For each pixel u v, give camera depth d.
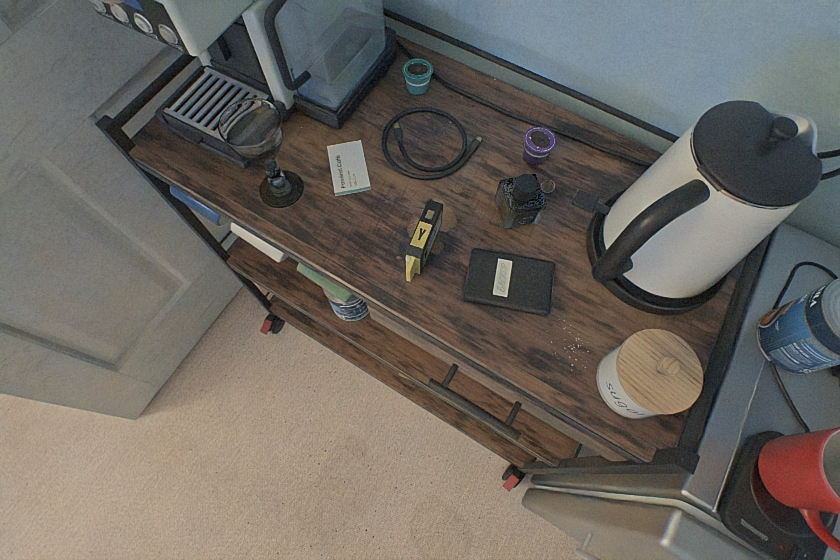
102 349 1.109
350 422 1.365
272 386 1.406
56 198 0.821
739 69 0.565
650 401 0.473
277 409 1.380
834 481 0.493
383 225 0.639
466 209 0.648
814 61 0.512
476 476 1.307
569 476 0.957
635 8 0.575
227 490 1.294
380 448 1.337
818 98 0.541
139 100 0.668
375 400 1.389
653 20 0.575
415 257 0.565
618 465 0.608
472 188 0.662
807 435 0.468
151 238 1.063
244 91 0.669
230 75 0.680
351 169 0.674
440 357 0.650
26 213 0.781
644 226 0.423
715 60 0.572
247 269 1.041
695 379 0.482
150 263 1.116
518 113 0.714
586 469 0.739
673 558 0.527
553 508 0.942
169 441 1.344
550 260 0.618
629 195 0.544
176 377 1.416
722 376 0.582
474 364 0.589
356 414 1.374
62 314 0.949
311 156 0.684
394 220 0.642
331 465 1.320
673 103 0.652
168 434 1.352
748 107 0.436
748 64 0.555
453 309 0.592
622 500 0.671
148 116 0.900
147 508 1.276
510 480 1.238
